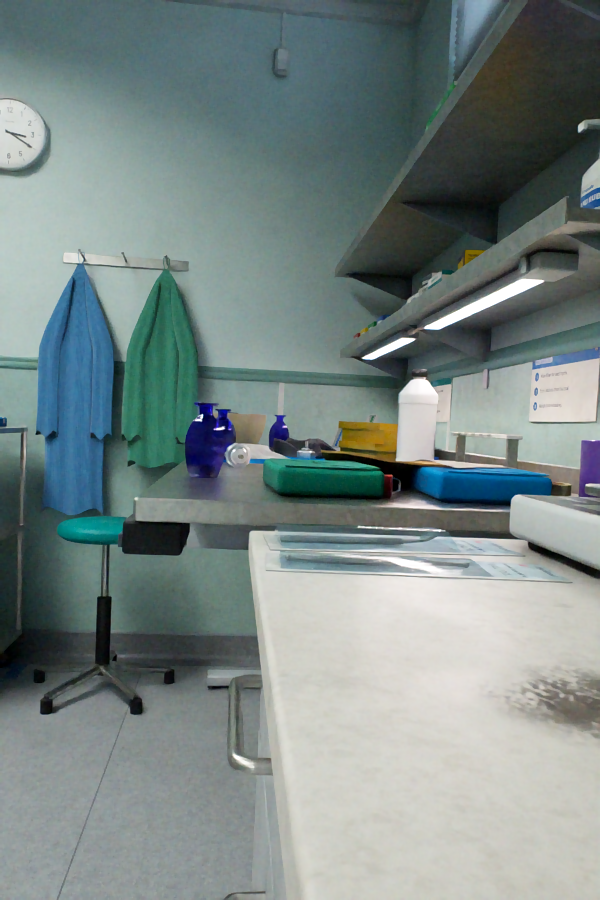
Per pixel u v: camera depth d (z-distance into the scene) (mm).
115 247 2821
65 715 2320
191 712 2392
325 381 2922
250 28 2826
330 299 2914
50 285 2805
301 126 2865
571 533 611
